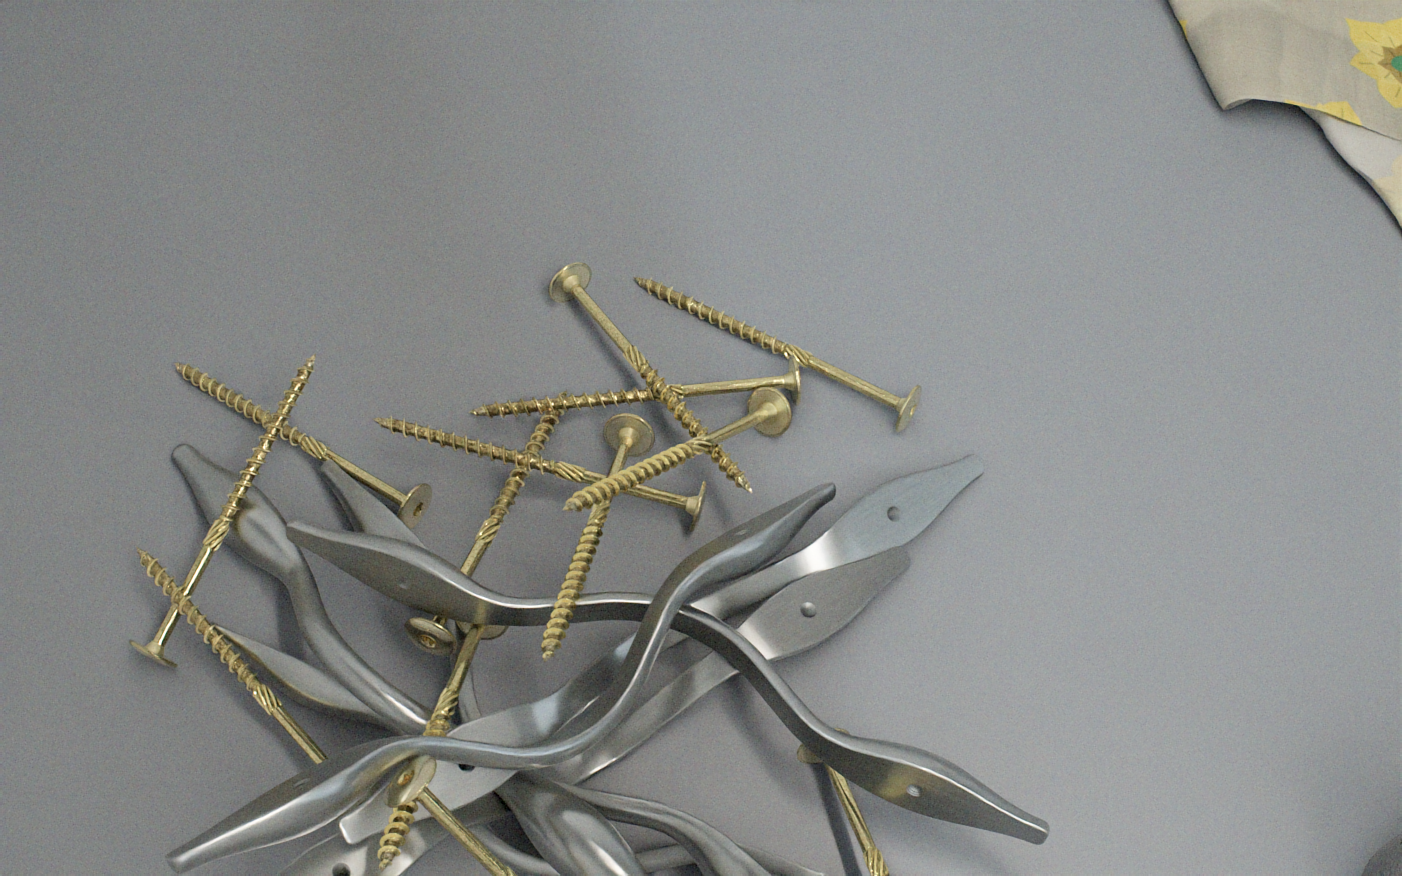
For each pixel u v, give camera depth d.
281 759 0.396
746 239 0.479
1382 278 0.475
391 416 0.426
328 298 0.467
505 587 0.421
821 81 0.511
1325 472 0.441
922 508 0.425
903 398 0.443
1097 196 0.489
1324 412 0.451
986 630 0.416
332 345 0.458
